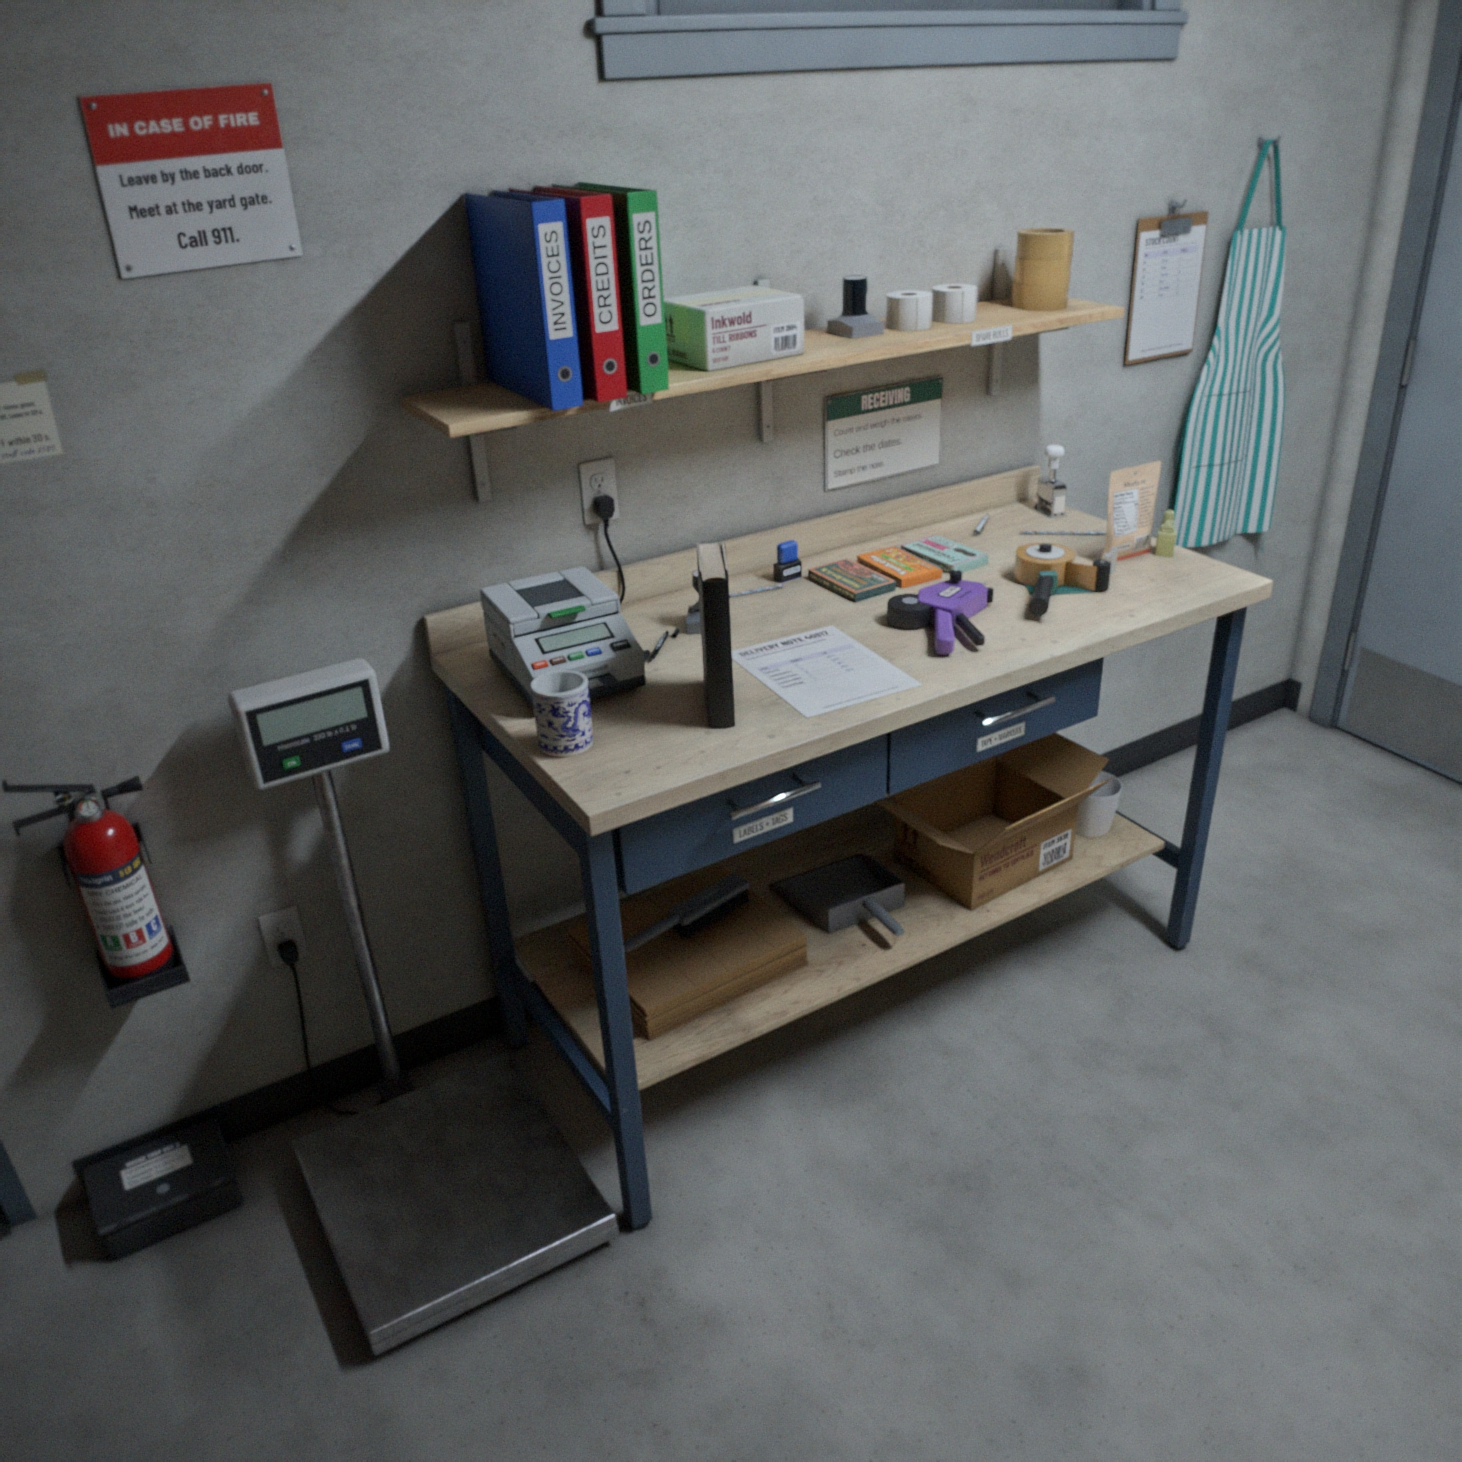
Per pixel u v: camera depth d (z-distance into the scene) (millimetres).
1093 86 2476
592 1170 2299
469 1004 2567
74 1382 1935
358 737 2055
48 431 1748
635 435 2251
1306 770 3444
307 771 2032
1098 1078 2452
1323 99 2838
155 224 1712
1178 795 3358
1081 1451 1787
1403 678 3398
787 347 2112
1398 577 3327
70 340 1718
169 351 1792
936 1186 2235
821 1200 2218
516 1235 2080
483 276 1947
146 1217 2134
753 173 2166
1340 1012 2583
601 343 1855
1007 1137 2329
